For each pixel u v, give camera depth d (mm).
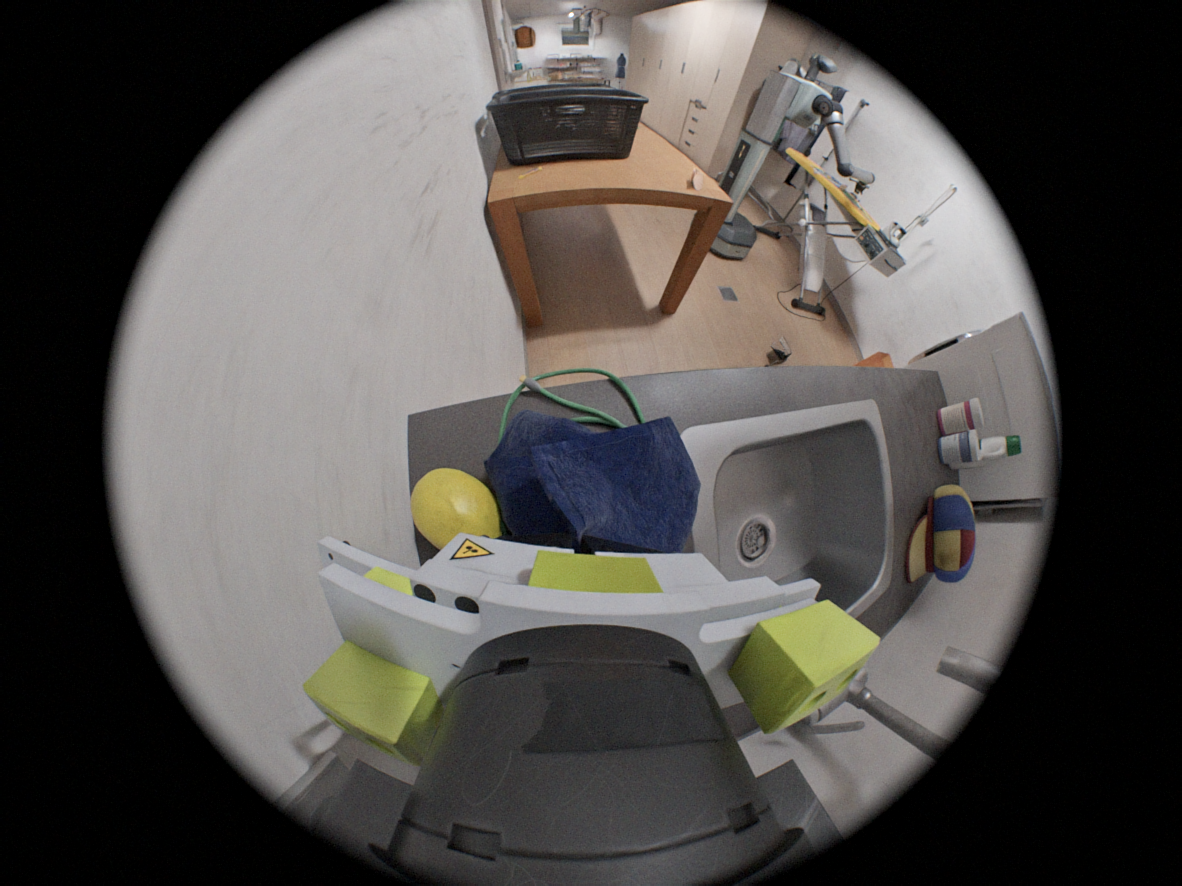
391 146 123
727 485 417
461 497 174
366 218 139
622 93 374
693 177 522
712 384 253
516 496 186
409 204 206
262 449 73
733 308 1306
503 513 187
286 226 57
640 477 179
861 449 281
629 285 1320
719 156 1395
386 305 205
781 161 1029
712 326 1275
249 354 60
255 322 60
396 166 150
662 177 547
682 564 70
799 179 896
